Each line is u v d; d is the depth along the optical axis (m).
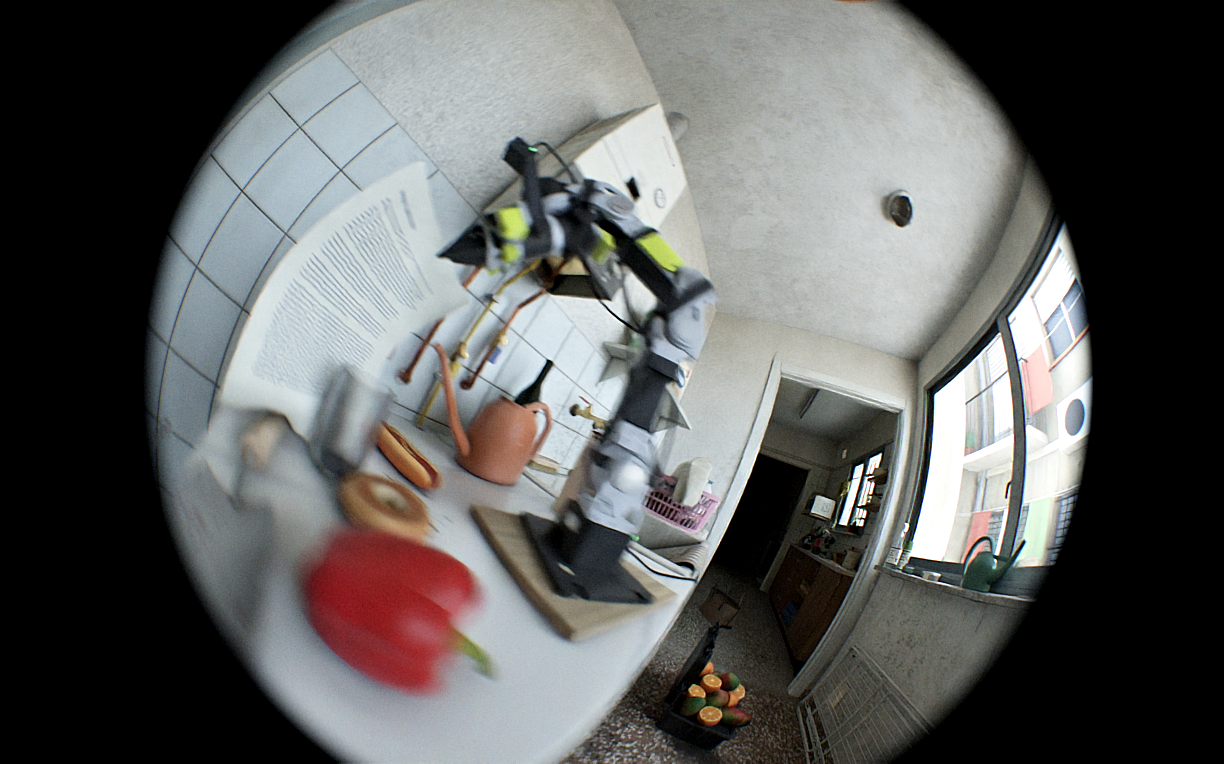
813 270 1.280
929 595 0.384
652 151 0.576
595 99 0.591
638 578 0.312
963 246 0.471
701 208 1.333
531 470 0.796
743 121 0.756
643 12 0.397
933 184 0.410
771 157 0.851
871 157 0.548
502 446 0.461
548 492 0.632
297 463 0.124
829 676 0.583
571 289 0.701
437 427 0.562
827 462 3.383
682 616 1.676
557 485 0.924
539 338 0.762
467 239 0.260
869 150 0.529
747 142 0.844
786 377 1.721
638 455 0.311
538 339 0.760
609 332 1.031
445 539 0.205
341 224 0.123
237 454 0.060
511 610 0.159
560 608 0.177
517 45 0.319
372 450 0.260
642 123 0.507
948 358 0.824
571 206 0.329
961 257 0.517
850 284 1.184
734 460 1.601
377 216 0.152
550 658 0.123
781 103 0.590
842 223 0.919
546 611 0.173
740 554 5.504
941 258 0.624
